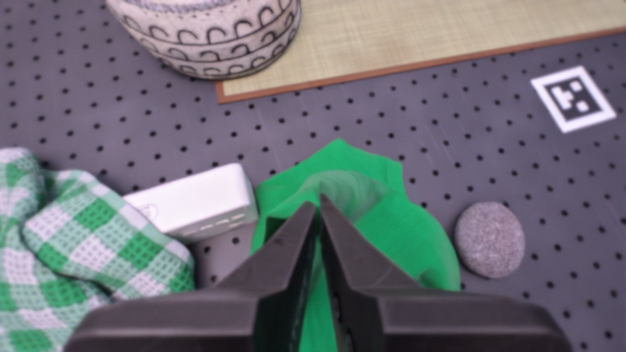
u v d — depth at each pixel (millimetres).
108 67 344
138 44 356
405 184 312
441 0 391
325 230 102
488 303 50
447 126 335
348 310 75
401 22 377
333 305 98
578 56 378
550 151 330
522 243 267
